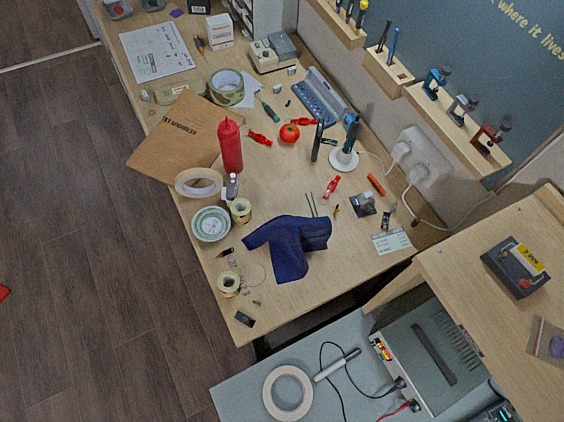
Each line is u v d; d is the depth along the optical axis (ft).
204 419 4.860
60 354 5.170
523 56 1.847
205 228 2.920
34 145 6.826
